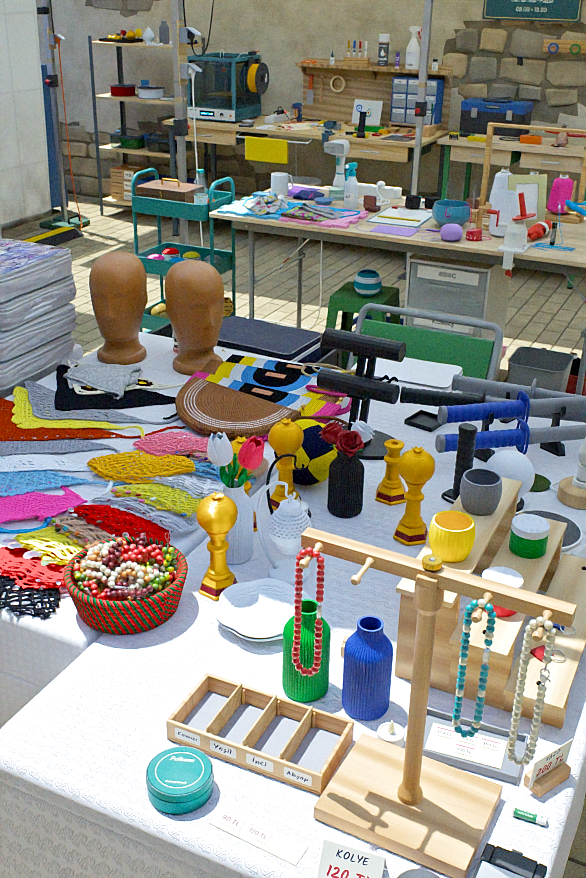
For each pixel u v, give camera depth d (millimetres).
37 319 2500
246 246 6605
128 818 1237
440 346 2866
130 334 2588
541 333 5128
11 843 1382
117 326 2551
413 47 6071
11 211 6521
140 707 1412
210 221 4327
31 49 6353
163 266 4491
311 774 1257
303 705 1371
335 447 1825
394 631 1583
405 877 1145
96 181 7830
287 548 1674
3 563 1695
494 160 5727
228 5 6762
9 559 1721
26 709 1405
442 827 1195
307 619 1378
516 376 3963
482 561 1722
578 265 3606
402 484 1975
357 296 4166
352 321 4454
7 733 1361
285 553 1682
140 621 1549
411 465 1748
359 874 1134
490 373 2807
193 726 1370
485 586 1054
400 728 1352
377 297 4158
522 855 1164
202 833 1209
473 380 2340
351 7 6381
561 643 1464
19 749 1334
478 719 1090
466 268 3908
